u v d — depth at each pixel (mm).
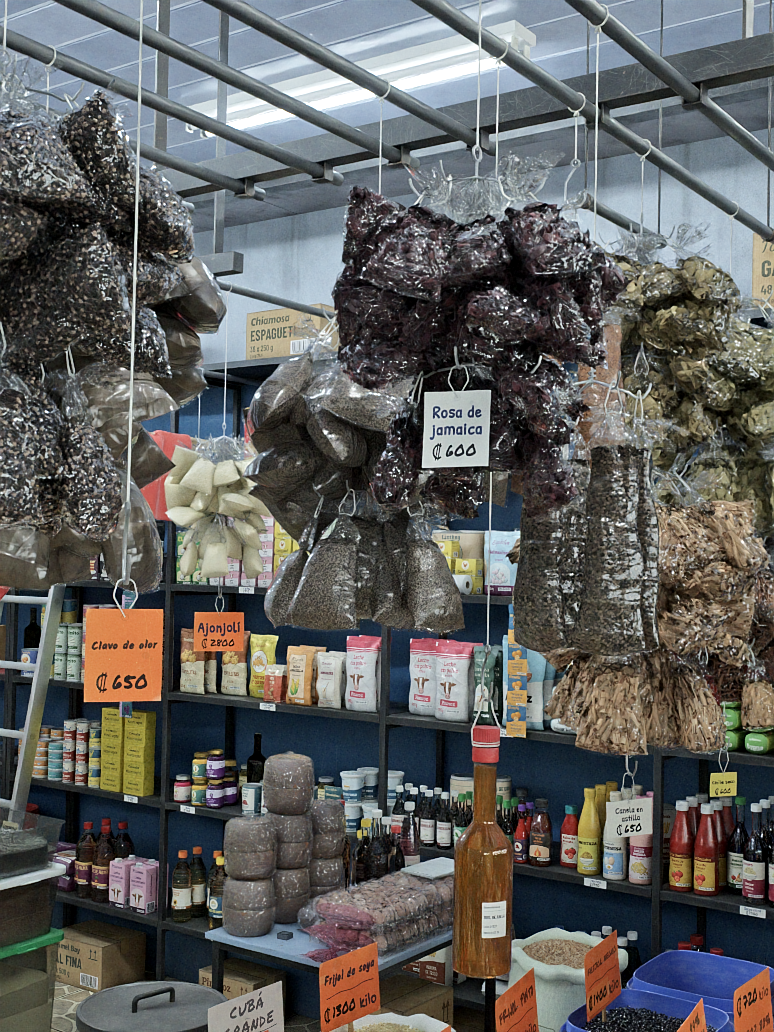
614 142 4271
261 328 4874
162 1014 3023
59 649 5422
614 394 1822
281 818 3628
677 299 2123
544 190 4576
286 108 1928
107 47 3558
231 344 5438
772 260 3701
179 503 3175
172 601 5031
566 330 1236
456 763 4705
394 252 1242
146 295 1250
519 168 4574
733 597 1989
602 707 1944
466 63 3620
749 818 4059
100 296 1172
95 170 1197
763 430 2251
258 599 5297
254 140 2111
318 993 5040
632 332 2060
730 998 3368
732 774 2435
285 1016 5070
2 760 5581
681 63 1867
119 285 1185
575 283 1259
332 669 4572
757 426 2255
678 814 3806
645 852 3851
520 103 2024
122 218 1246
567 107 1974
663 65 1750
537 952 3527
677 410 2071
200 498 3169
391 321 1321
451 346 1316
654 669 2036
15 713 5579
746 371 2267
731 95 3558
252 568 3195
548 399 1218
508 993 2626
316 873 3745
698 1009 2491
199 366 4973
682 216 4265
